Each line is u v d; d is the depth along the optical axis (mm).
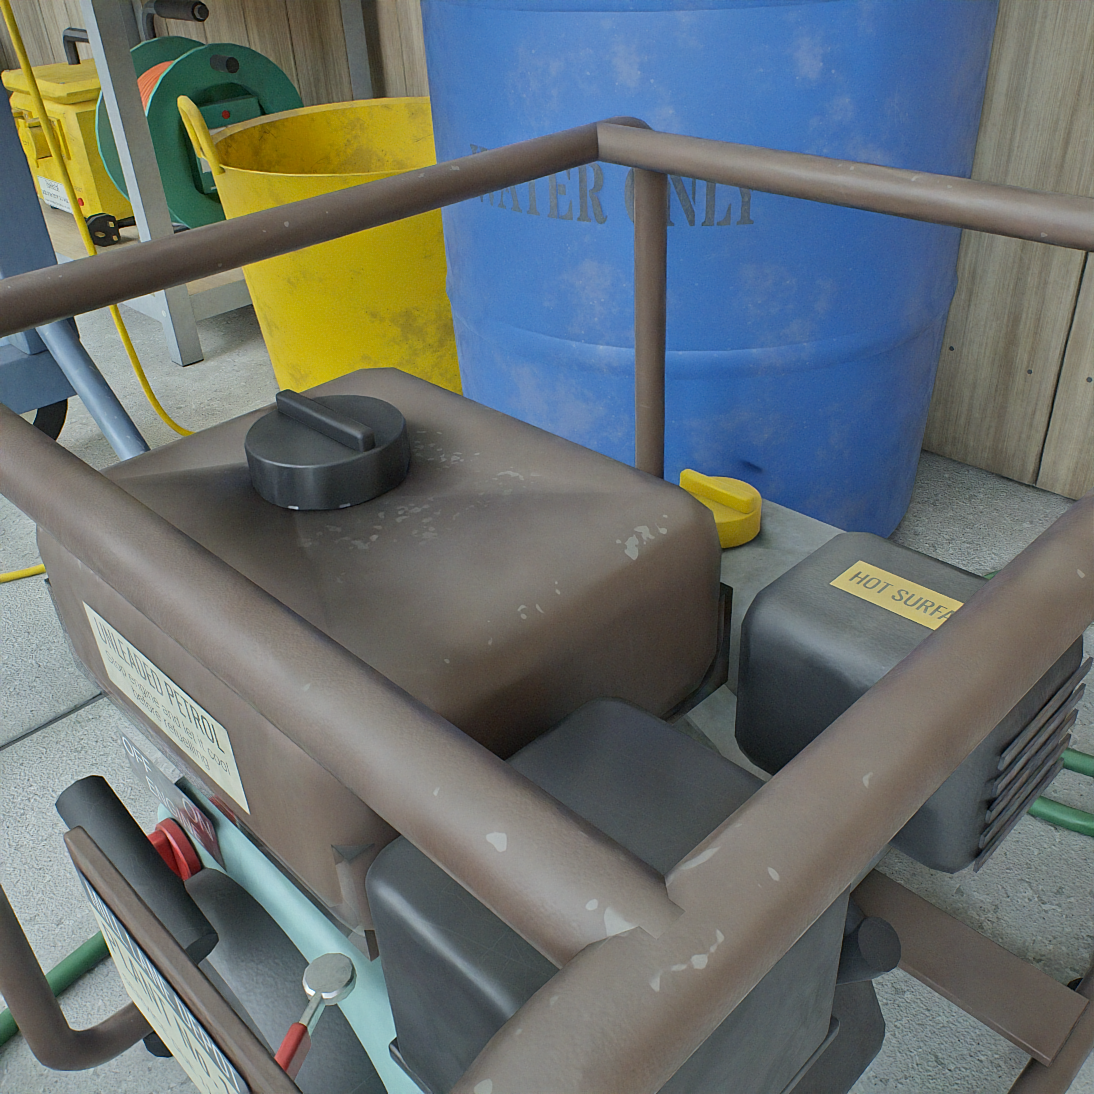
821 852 174
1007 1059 627
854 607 407
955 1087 614
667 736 345
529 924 172
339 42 1686
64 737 902
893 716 196
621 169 759
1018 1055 628
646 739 344
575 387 870
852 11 702
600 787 328
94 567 271
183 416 1428
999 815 391
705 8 692
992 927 702
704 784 327
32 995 565
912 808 190
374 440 413
